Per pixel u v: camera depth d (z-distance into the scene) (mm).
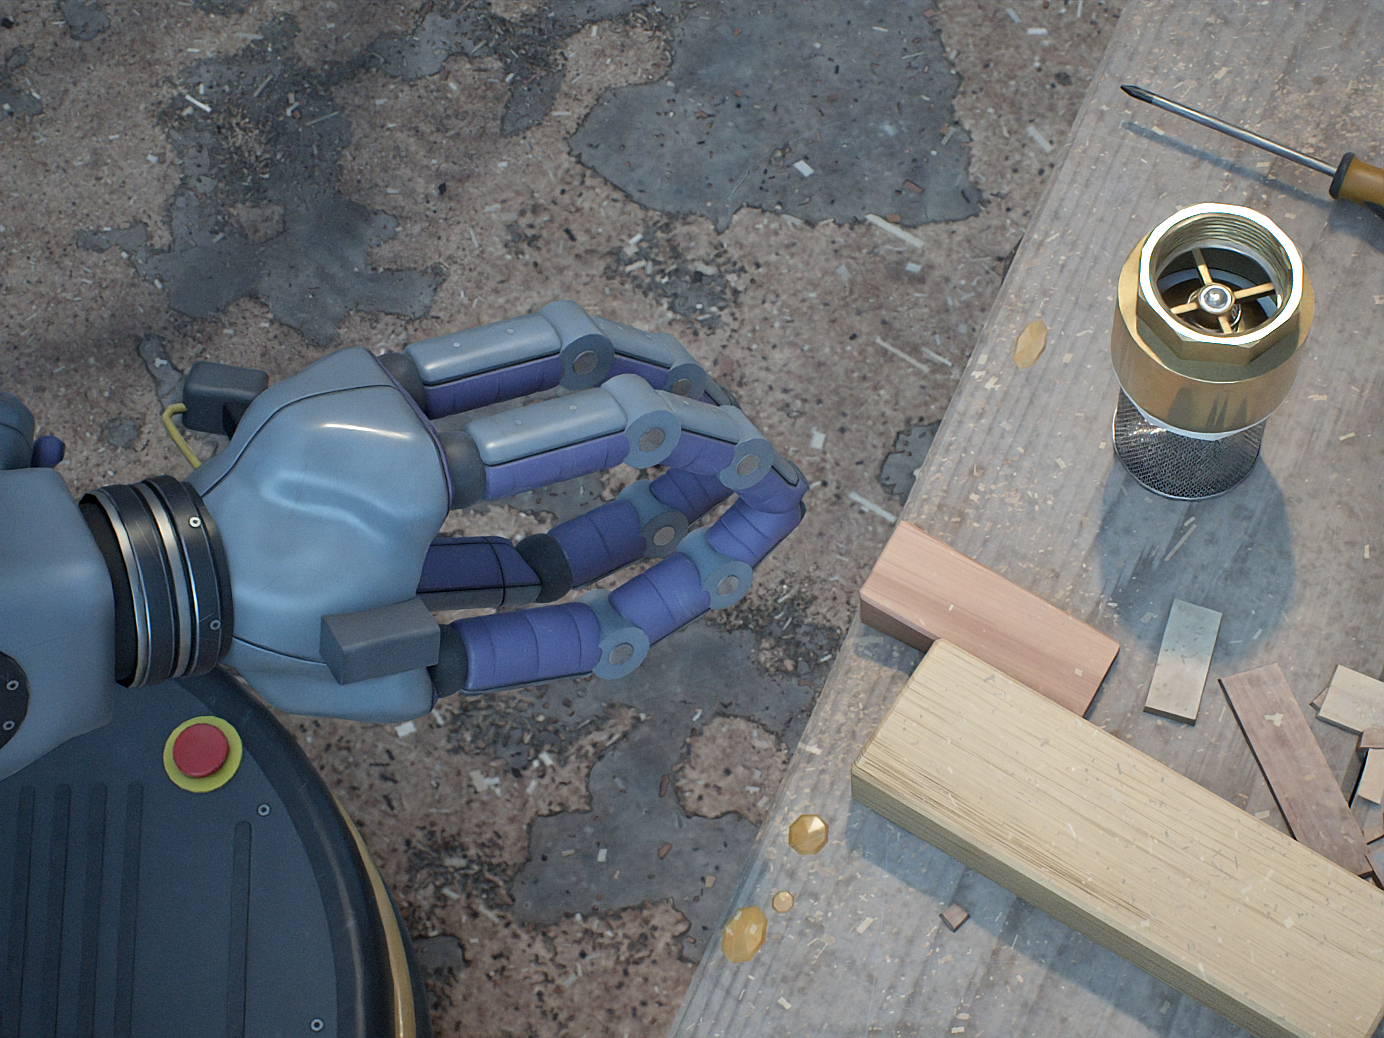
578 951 1763
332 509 765
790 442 1915
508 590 870
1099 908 898
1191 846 905
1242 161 1056
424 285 1989
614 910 1774
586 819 1802
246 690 1587
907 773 923
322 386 775
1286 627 970
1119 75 1077
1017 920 929
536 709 1839
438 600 857
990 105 2028
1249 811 941
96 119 2074
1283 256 901
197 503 770
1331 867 899
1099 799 915
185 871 1525
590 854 1791
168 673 769
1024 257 1043
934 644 944
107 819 1541
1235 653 967
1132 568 983
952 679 937
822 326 1954
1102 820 911
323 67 2081
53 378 1975
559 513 1902
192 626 762
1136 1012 912
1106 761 920
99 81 2090
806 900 937
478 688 826
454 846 1799
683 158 2023
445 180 2028
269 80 2079
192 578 756
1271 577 978
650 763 1817
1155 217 1047
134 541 752
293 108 2066
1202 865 902
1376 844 932
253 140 2055
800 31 2068
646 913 1771
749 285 1972
